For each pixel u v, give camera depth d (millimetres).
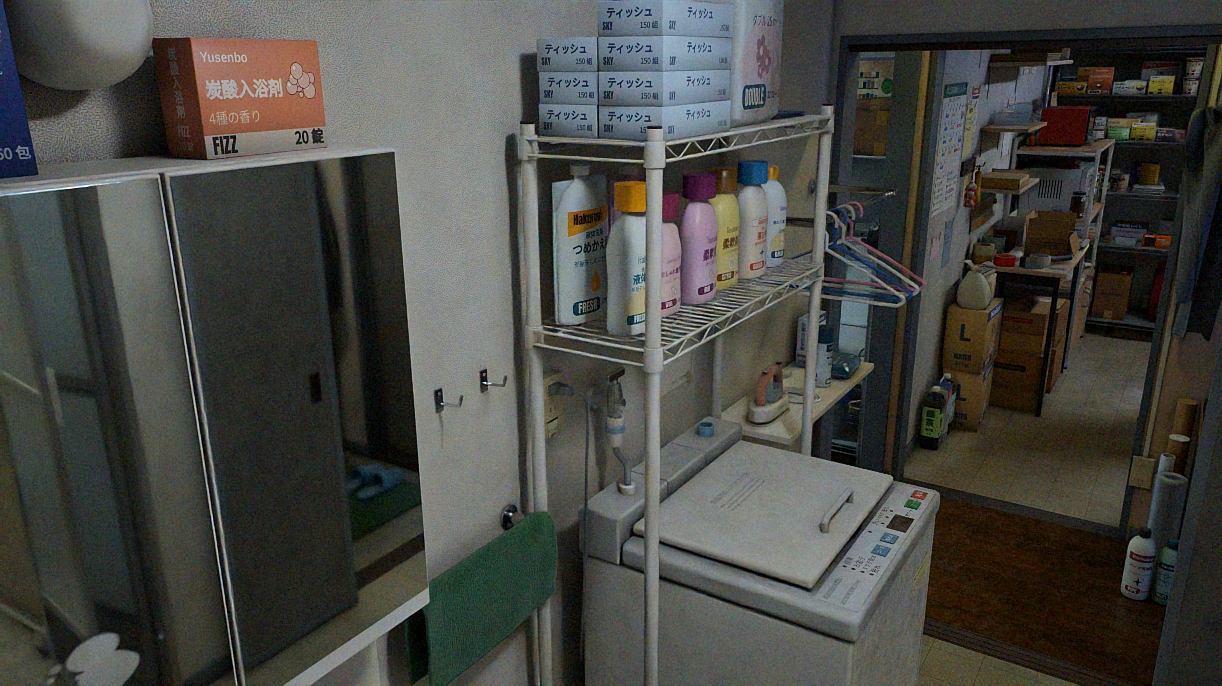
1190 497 2460
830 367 2557
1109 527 3649
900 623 1771
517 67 1483
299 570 1066
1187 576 2517
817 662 1525
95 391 830
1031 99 5627
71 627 848
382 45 1239
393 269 1116
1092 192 5162
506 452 1622
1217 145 2972
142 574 899
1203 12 2171
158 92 989
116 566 875
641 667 1750
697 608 1637
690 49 1388
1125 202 6185
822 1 2538
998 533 3606
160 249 861
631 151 1818
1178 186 6000
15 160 802
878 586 1559
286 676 1076
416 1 1278
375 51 1230
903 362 3842
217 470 951
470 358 1497
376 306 1102
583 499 1873
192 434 920
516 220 1542
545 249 1625
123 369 849
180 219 873
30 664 822
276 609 1047
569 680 1941
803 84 2519
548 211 1615
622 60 1362
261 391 981
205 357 918
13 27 807
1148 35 2232
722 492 1834
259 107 984
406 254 1337
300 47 1020
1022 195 5499
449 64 1351
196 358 912
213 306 917
